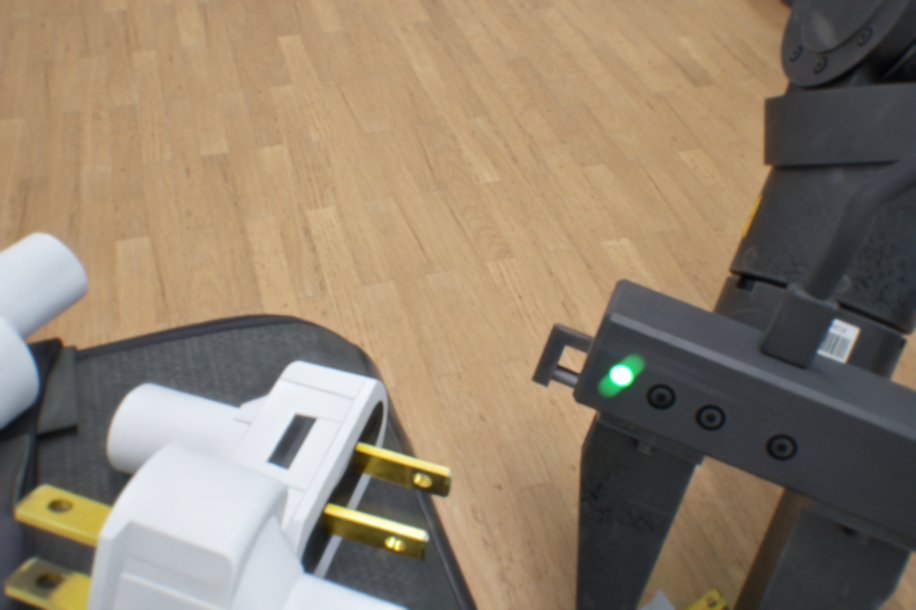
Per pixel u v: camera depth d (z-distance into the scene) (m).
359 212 0.462
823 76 0.252
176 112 0.524
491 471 0.347
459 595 0.146
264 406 0.134
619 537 0.265
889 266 0.238
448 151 0.507
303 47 0.589
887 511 0.191
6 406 0.135
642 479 0.264
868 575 0.253
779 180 0.259
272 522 0.106
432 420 0.364
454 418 0.365
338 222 0.456
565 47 0.606
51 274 0.152
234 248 0.437
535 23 0.630
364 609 0.106
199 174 0.480
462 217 0.463
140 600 0.100
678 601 0.310
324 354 0.175
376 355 0.389
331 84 0.556
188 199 0.464
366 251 0.440
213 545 0.097
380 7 0.637
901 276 0.240
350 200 0.470
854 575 0.254
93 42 0.580
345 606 0.106
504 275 0.431
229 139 0.506
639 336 0.195
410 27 0.617
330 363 0.174
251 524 0.100
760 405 0.192
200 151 0.496
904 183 0.182
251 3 0.632
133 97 0.534
